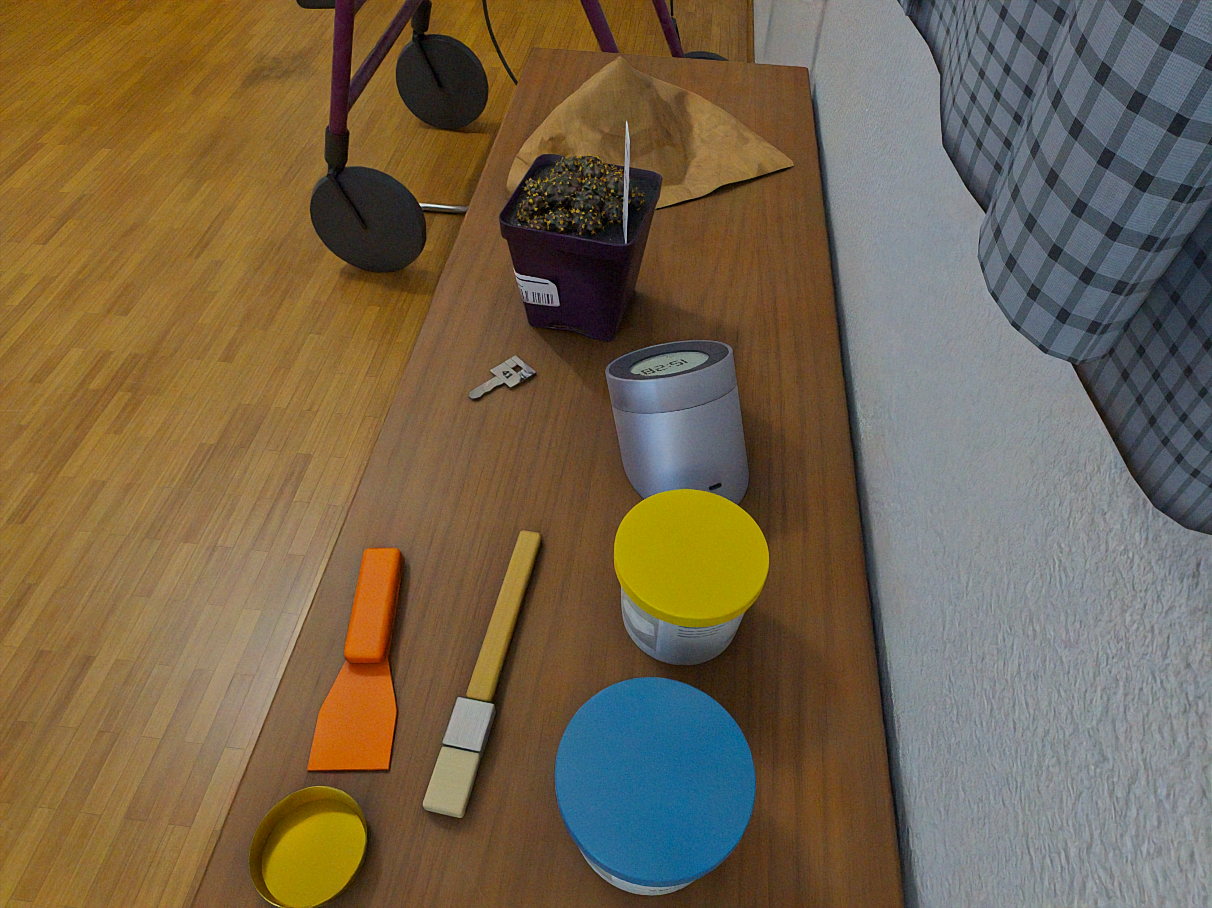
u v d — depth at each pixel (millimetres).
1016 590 315
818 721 424
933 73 489
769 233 710
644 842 334
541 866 375
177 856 785
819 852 382
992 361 360
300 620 953
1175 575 223
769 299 650
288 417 1163
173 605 962
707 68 917
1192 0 103
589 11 1057
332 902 364
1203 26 103
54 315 1295
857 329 614
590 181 543
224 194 1530
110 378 1206
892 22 602
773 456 542
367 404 1183
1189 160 112
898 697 438
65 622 945
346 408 1177
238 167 1592
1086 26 125
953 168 436
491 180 755
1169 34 107
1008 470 333
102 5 2079
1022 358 330
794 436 554
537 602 466
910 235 502
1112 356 164
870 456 542
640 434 493
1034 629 298
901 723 430
